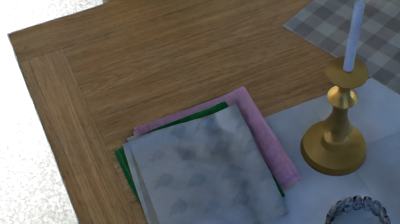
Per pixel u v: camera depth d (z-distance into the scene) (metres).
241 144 0.973
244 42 1.123
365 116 1.026
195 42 1.127
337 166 0.960
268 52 1.109
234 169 0.957
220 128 0.997
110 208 0.948
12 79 2.099
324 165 0.962
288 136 1.009
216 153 0.975
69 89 1.076
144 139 0.984
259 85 1.069
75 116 1.044
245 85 1.070
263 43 1.121
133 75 1.089
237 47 1.117
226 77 1.081
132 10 1.175
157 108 1.049
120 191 0.964
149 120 1.035
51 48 1.129
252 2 1.178
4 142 1.962
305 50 1.109
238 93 1.038
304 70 1.084
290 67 1.089
